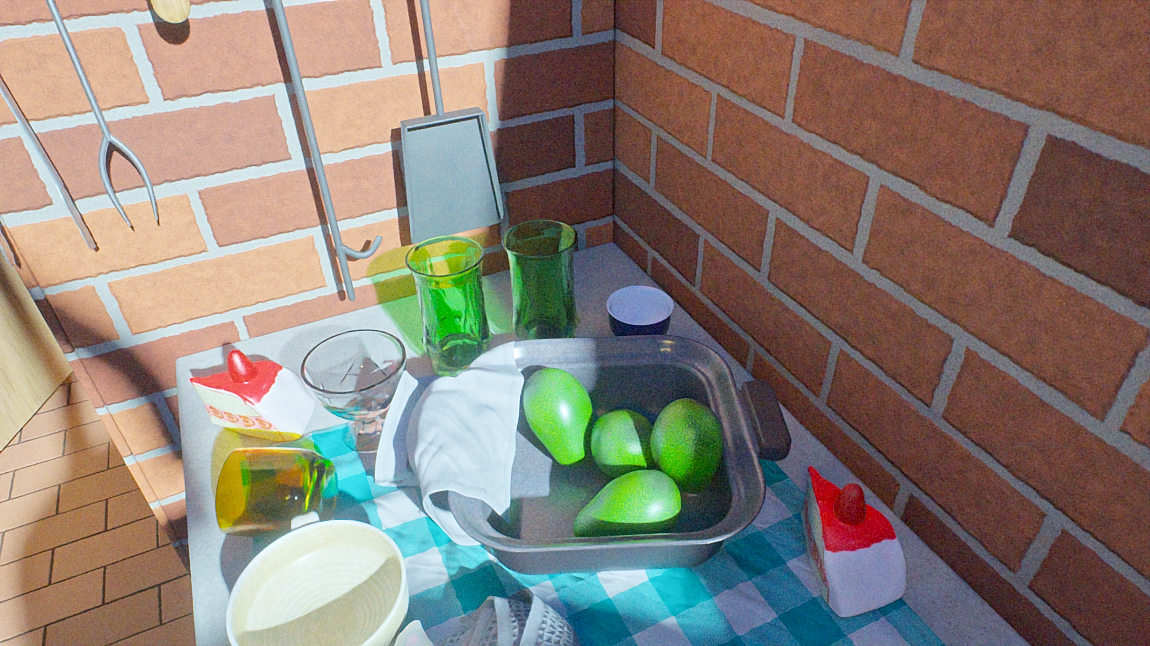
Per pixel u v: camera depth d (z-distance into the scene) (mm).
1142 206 429
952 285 566
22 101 700
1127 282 448
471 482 628
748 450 642
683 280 947
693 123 826
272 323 933
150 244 818
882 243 619
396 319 951
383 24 801
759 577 640
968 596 623
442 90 868
